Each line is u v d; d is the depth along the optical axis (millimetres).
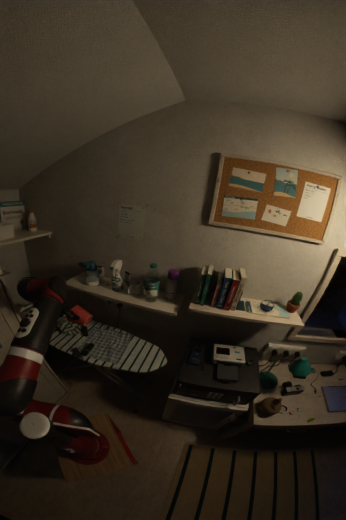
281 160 653
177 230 891
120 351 960
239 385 714
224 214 795
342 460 437
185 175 781
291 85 372
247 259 861
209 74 408
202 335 1114
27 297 498
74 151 846
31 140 578
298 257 793
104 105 533
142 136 746
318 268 784
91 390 1231
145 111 665
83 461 343
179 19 158
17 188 1016
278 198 710
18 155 643
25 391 229
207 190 785
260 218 763
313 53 189
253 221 776
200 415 826
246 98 539
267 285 885
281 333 974
